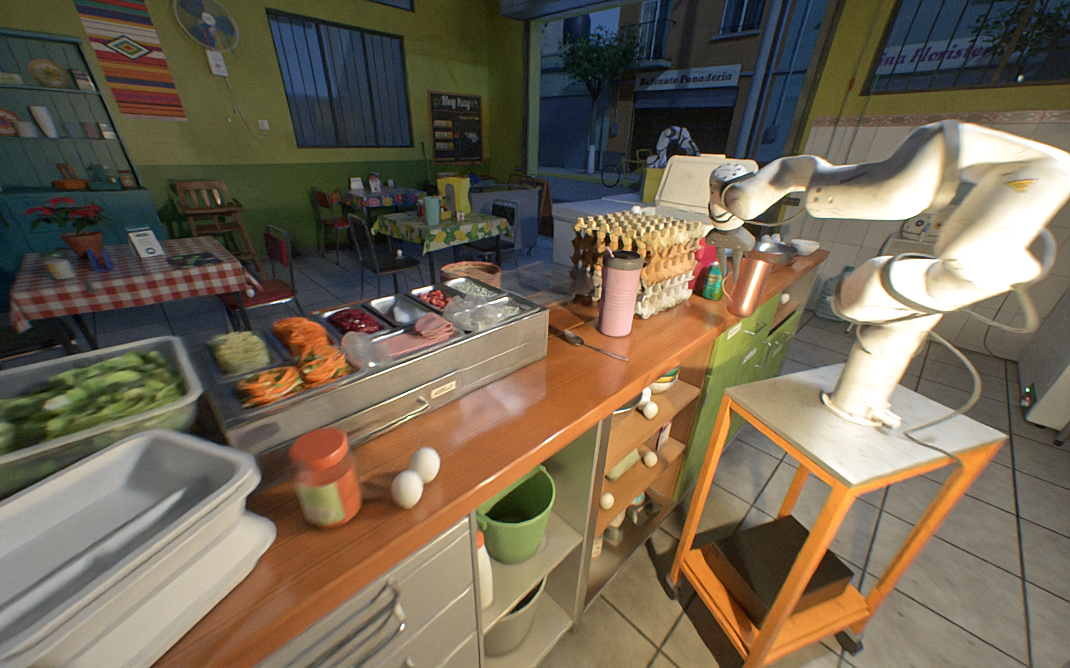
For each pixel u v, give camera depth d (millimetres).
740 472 1940
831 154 3396
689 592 1421
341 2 4394
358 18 4548
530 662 1121
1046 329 2714
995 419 2384
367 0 4597
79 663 349
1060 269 2767
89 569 391
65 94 3350
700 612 1362
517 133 5822
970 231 551
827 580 1146
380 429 650
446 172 5913
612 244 1188
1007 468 2029
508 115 5839
